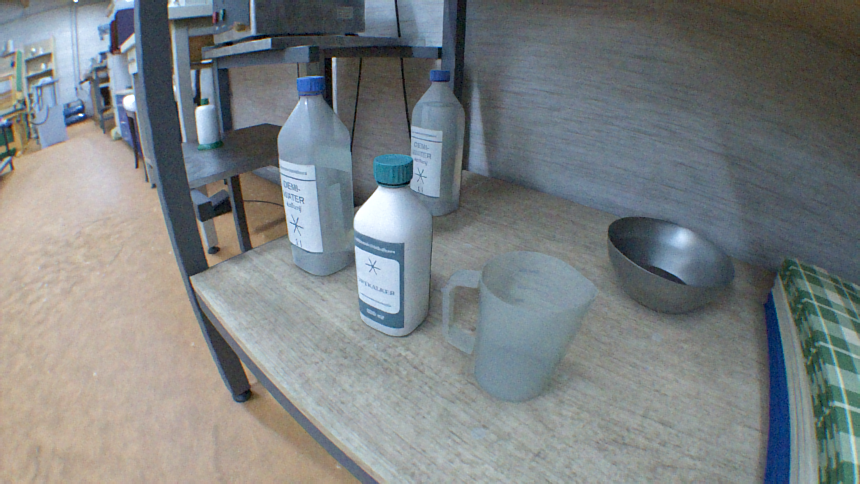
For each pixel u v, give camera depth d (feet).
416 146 2.081
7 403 1.392
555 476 0.801
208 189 5.248
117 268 3.183
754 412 0.854
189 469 1.527
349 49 3.172
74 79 15.099
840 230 1.307
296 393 1.039
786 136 1.455
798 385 0.722
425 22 2.864
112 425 1.627
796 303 0.983
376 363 1.176
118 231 3.923
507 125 2.751
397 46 2.820
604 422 0.942
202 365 2.237
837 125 1.172
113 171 6.318
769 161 1.582
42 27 11.918
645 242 1.748
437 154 2.017
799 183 1.469
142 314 2.615
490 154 2.942
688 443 0.820
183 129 2.944
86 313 2.494
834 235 1.347
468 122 2.969
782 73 1.346
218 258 3.499
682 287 1.198
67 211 4.464
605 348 1.229
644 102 2.027
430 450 0.890
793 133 1.415
